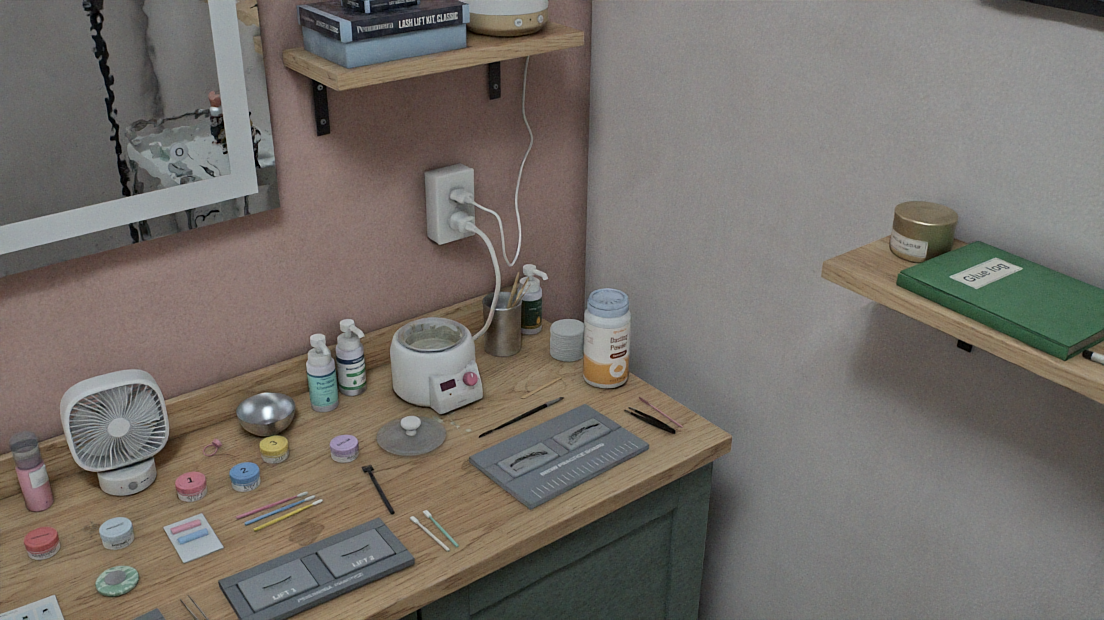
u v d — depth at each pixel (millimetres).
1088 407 1247
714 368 1763
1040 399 1296
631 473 1488
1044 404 1293
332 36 1352
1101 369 1044
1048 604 1369
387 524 1384
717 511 1865
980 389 1361
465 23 1437
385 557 1308
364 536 1339
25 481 1369
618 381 1679
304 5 1409
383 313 1720
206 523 1376
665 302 1815
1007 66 1208
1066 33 1143
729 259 1662
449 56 1421
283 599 1240
